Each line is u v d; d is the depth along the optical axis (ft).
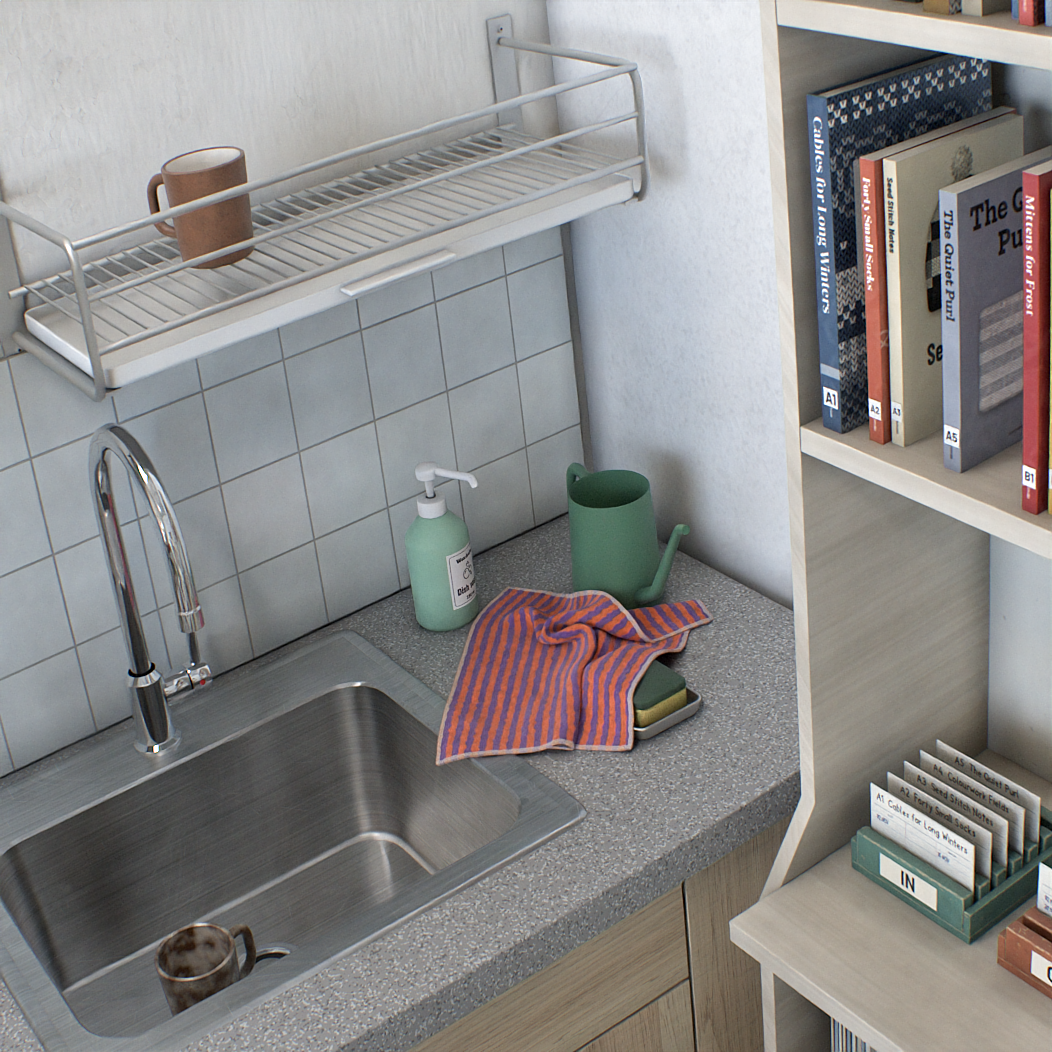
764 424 5.978
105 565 5.800
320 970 4.723
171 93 5.495
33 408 5.484
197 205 4.771
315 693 5.996
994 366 4.109
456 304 6.363
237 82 5.623
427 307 6.291
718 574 6.374
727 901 5.431
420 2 5.946
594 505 6.321
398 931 4.835
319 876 6.047
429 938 4.792
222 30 5.537
